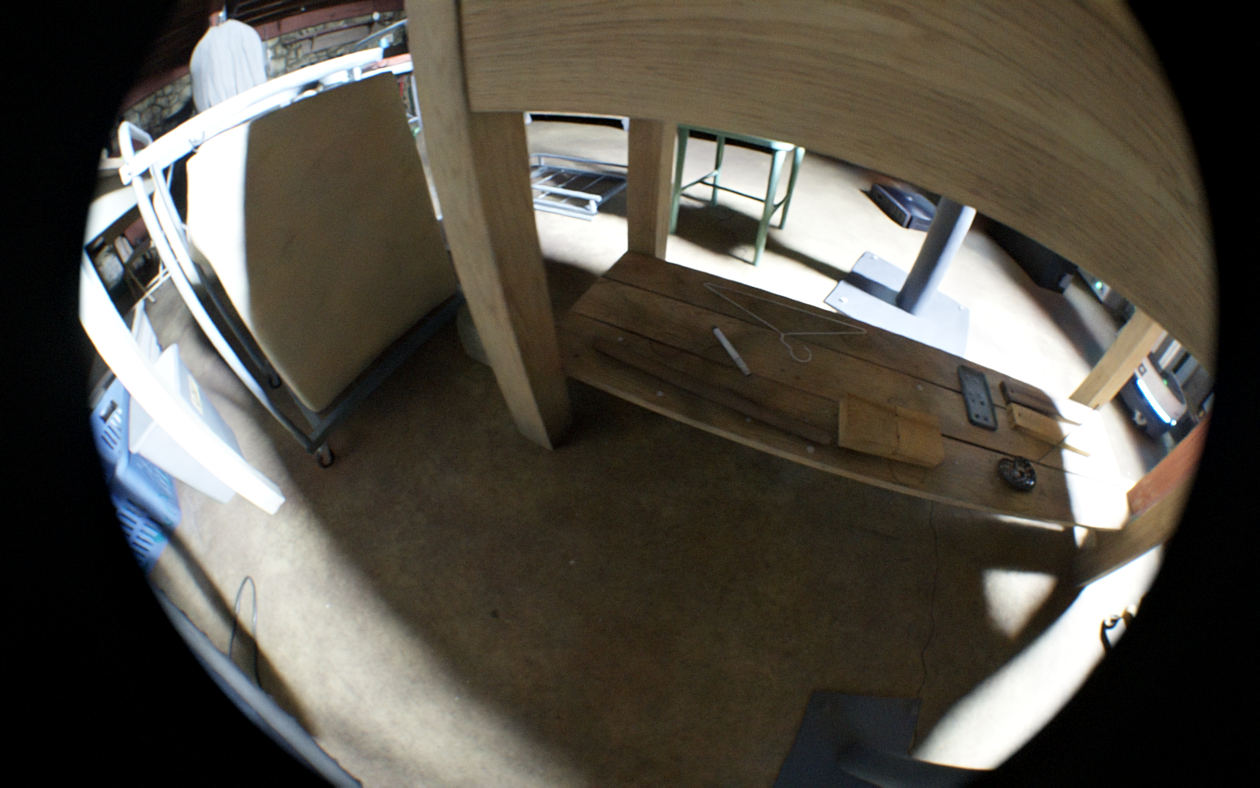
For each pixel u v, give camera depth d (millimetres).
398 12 3502
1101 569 223
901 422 503
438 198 359
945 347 928
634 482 642
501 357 516
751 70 178
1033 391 549
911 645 351
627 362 626
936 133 149
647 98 214
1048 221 133
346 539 456
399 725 219
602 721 306
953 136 144
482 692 314
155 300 859
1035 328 1047
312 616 311
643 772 235
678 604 468
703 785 212
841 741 238
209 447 296
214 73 886
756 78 180
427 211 701
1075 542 367
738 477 654
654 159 747
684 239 1340
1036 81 95
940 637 345
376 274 622
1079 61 68
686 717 315
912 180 172
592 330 695
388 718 221
